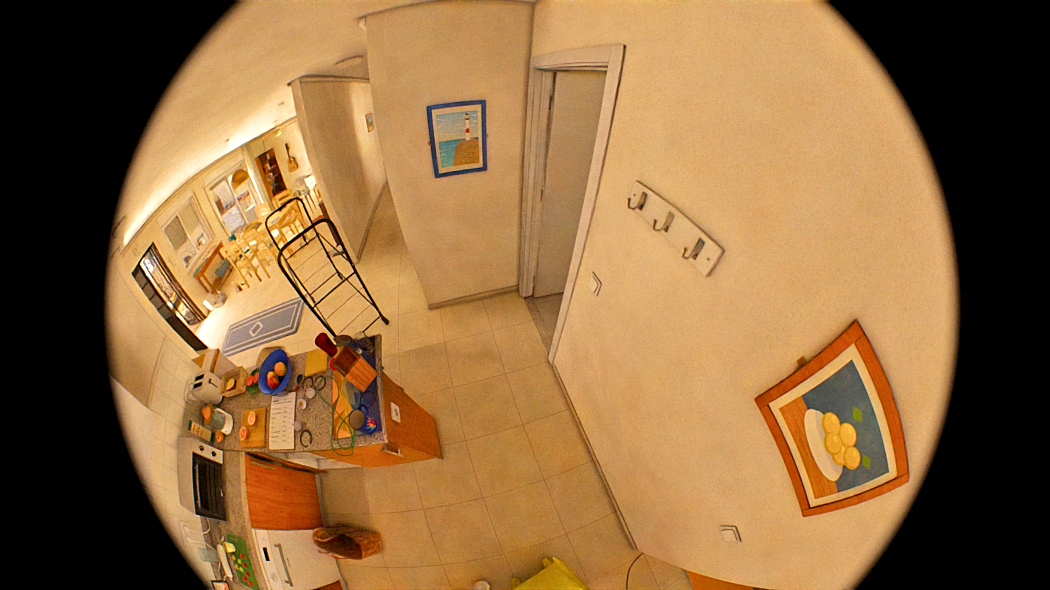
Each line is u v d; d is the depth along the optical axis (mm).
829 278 213
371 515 1103
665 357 740
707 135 378
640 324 843
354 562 793
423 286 2089
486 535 1162
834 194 158
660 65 377
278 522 496
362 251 2902
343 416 790
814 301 254
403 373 1885
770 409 355
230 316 1931
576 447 1615
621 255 858
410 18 534
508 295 2515
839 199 151
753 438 407
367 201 3270
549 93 1095
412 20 550
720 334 512
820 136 134
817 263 234
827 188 168
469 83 997
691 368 630
